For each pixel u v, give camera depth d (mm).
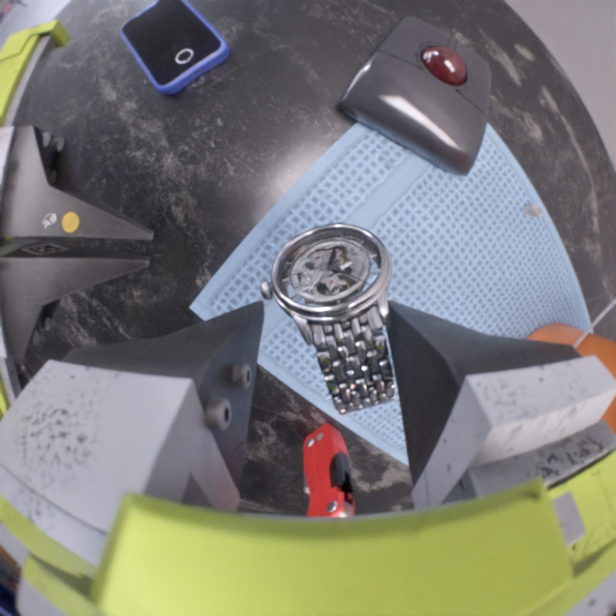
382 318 83
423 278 230
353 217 215
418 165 203
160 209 211
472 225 217
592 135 180
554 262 227
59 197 64
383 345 82
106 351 52
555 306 242
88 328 239
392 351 89
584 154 191
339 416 268
